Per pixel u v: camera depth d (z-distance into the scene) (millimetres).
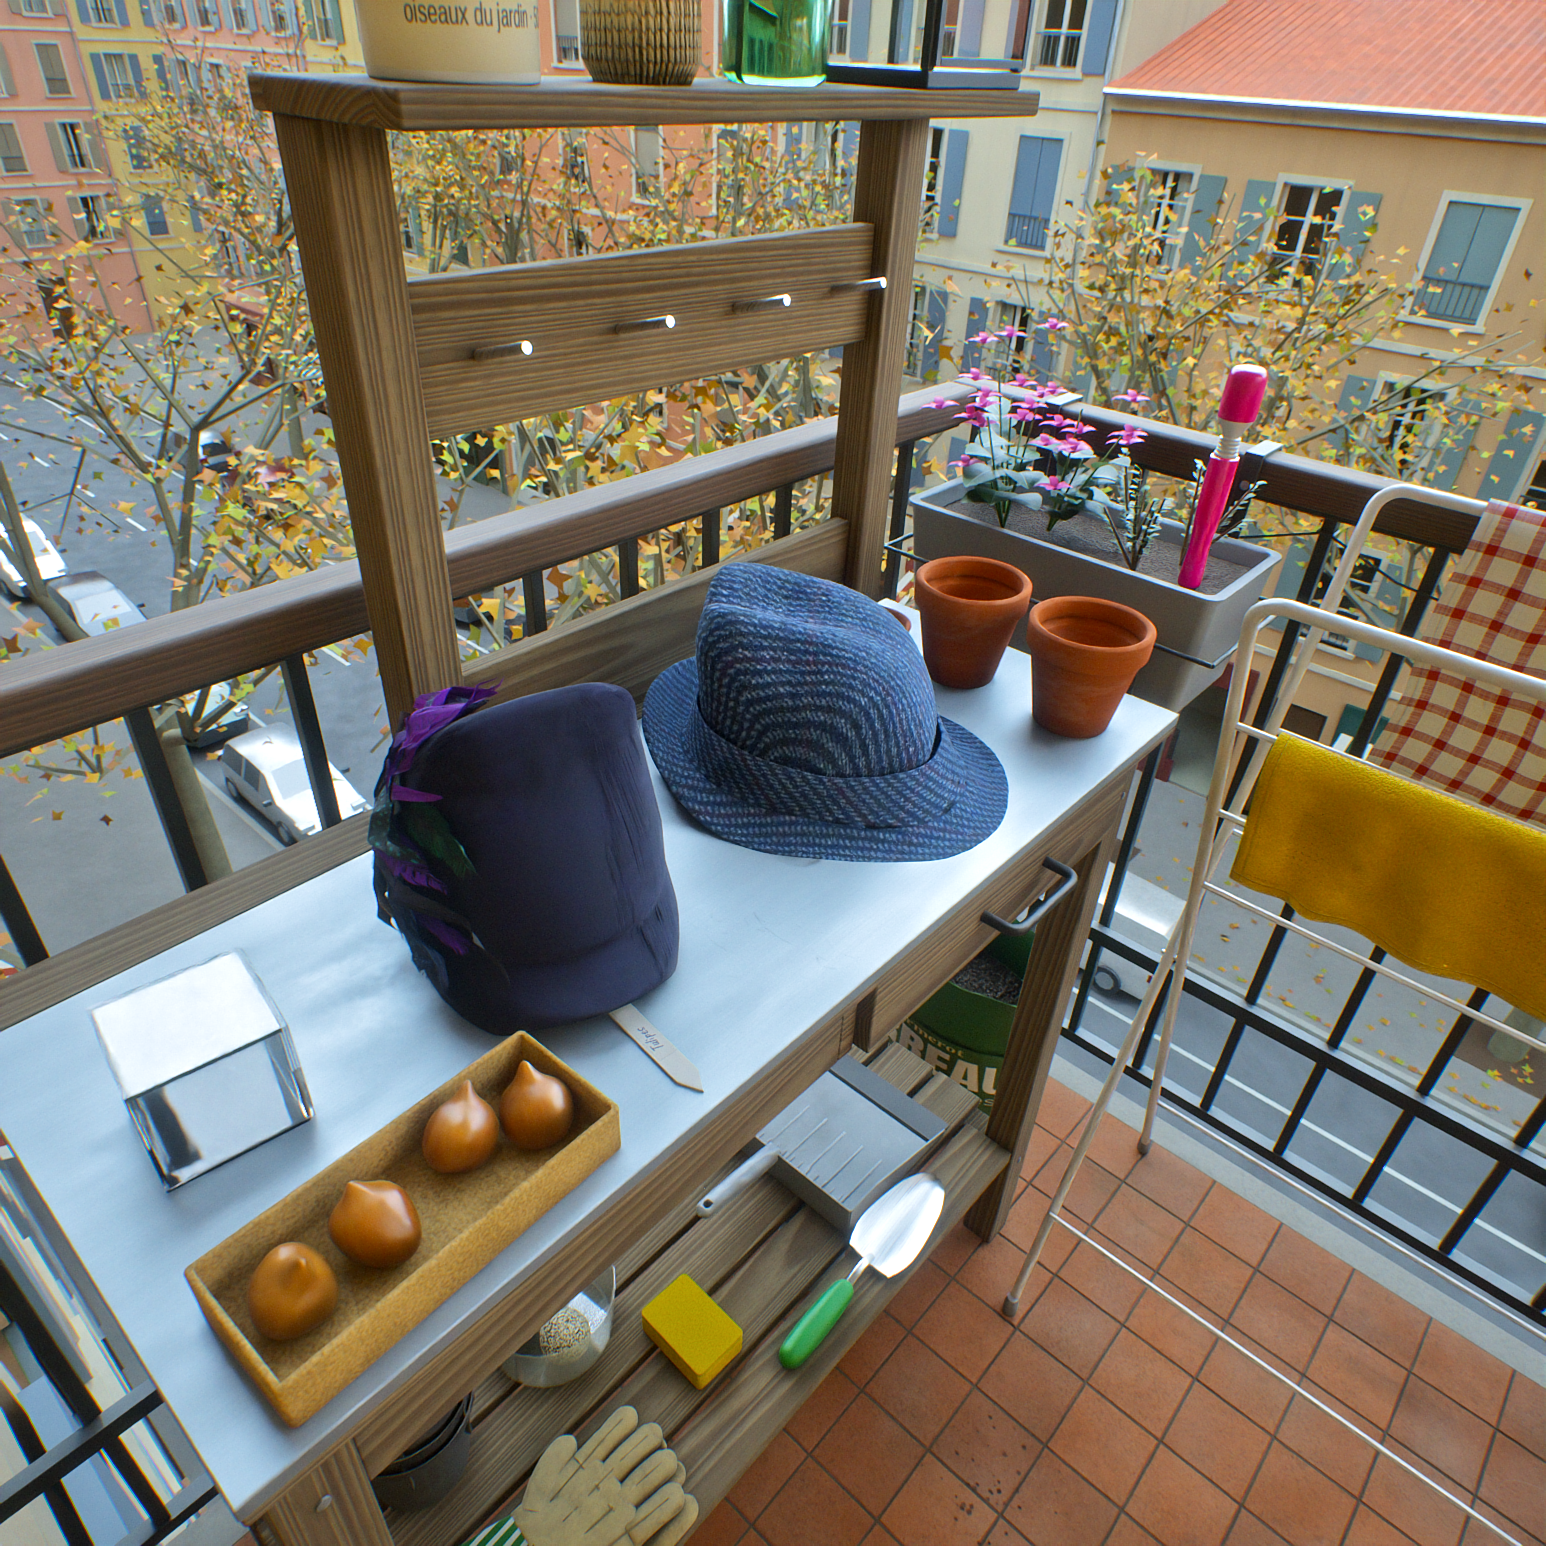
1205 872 1073
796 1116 1391
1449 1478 1262
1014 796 896
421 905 626
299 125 581
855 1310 1186
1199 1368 1356
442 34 535
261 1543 1067
